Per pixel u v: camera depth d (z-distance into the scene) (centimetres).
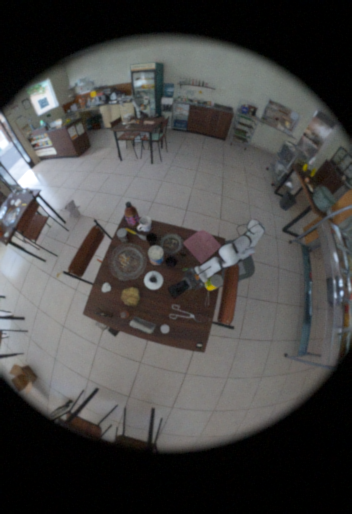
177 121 330.9
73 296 144.9
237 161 269.0
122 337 128.9
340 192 175.9
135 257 90.8
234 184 231.1
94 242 97.3
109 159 260.1
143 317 75.1
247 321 136.1
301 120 179.9
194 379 108.4
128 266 88.1
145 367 114.9
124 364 115.1
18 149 201.5
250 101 209.4
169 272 87.1
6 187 212.5
